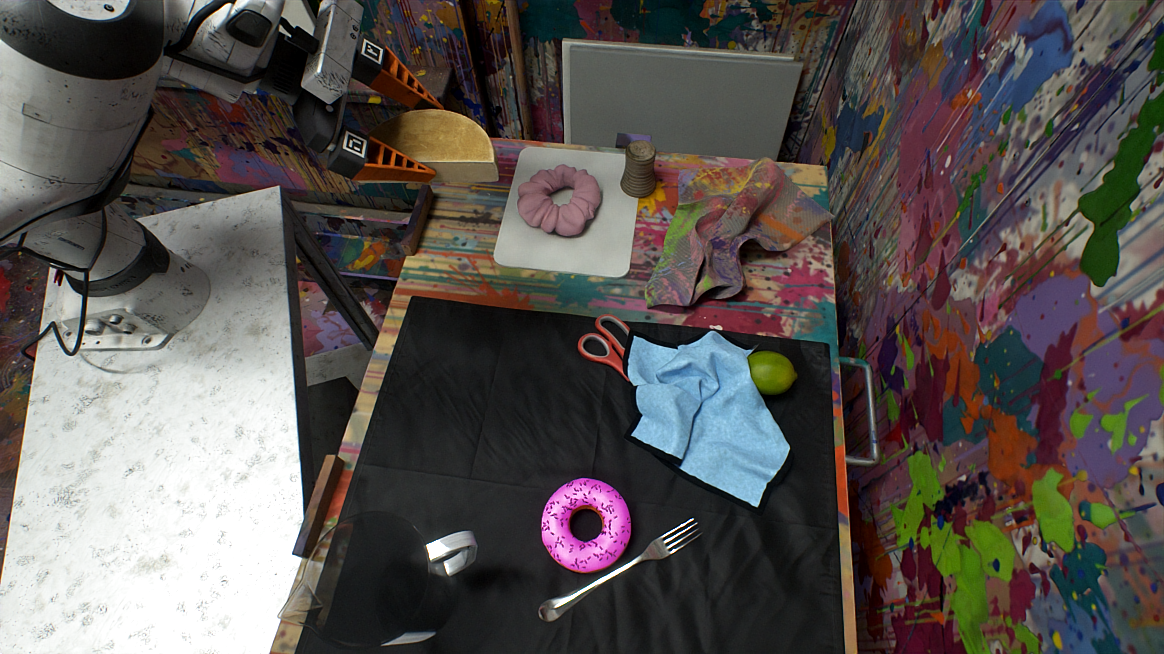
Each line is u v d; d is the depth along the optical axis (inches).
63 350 35.87
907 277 32.24
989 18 26.82
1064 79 21.27
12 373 69.25
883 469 32.52
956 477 25.30
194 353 37.29
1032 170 22.51
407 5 50.88
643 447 30.43
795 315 33.98
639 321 34.07
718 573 27.61
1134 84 18.05
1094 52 19.92
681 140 57.34
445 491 29.75
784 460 29.75
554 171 37.89
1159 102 17.07
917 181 32.34
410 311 34.76
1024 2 24.26
